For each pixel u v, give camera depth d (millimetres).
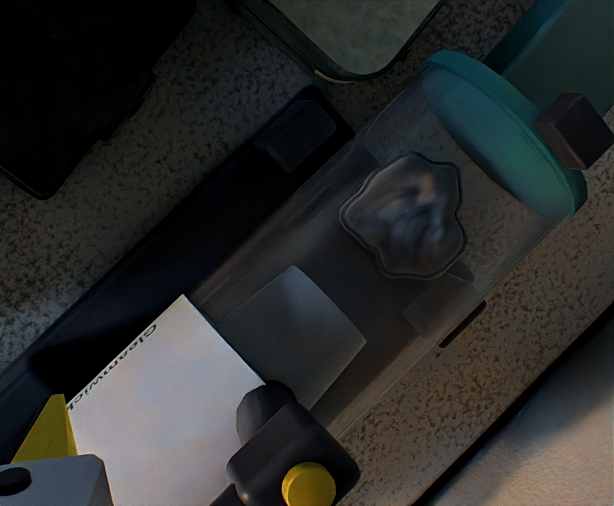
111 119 419
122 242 455
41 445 218
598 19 432
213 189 450
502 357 514
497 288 507
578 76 426
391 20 417
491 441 534
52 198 445
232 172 452
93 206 450
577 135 373
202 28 451
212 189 450
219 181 451
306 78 466
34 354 441
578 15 427
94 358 448
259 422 346
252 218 457
